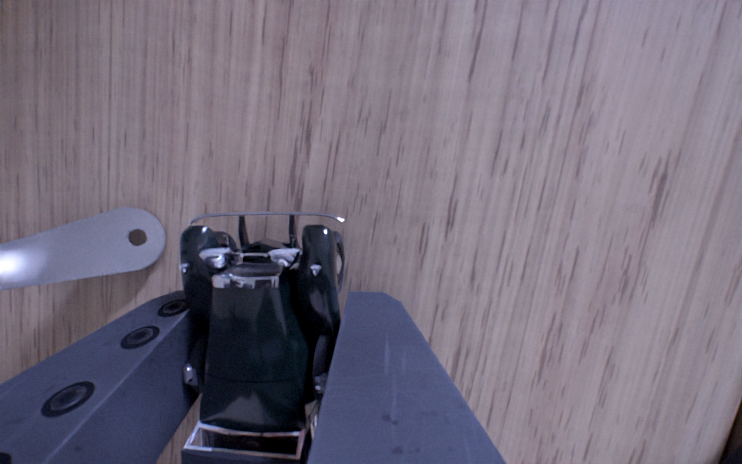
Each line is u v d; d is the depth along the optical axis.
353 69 0.096
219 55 0.101
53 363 0.075
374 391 0.064
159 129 0.107
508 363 0.102
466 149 0.095
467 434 0.055
